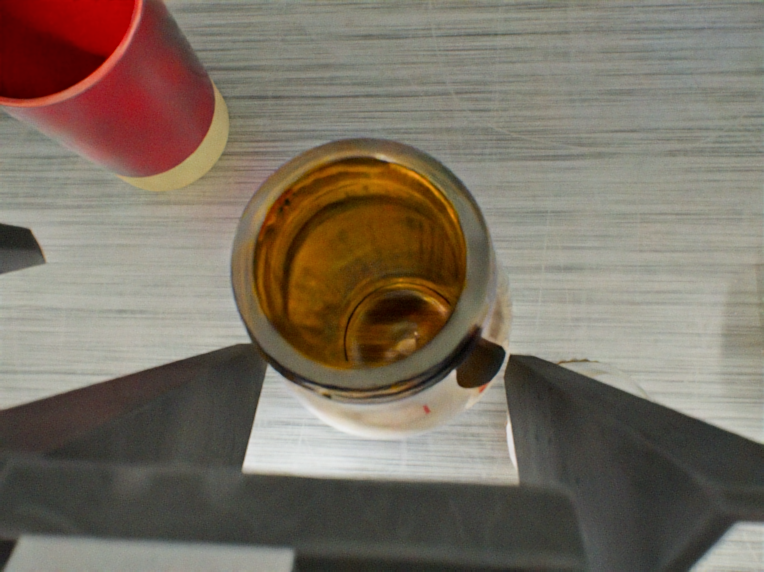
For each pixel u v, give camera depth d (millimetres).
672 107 300
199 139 288
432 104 312
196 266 307
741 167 291
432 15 322
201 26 334
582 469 90
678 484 61
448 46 317
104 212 318
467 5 321
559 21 314
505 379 153
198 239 310
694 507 57
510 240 295
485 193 300
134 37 212
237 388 127
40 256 144
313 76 321
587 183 296
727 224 286
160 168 285
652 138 298
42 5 257
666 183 293
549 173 299
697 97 299
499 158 303
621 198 293
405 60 318
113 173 293
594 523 84
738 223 286
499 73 312
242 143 318
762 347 274
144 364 300
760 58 300
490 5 320
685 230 288
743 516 53
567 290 287
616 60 307
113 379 96
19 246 137
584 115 303
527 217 296
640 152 297
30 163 327
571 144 301
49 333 308
